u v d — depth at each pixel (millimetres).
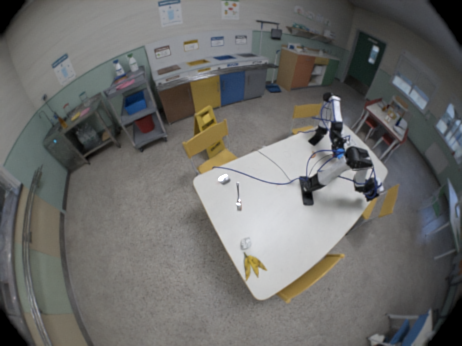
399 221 1127
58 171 1374
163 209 1413
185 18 1308
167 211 1402
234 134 1983
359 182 604
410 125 1946
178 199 1476
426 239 793
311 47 2444
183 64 1755
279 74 2740
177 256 1161
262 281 590
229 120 2158
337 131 817
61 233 1070
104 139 1742
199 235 1276
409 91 1590
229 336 740
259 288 571
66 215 1279
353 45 2409
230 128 2054
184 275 1067
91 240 1155
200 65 1662
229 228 750
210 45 1788
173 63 1783
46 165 1109
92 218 1305
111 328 617
